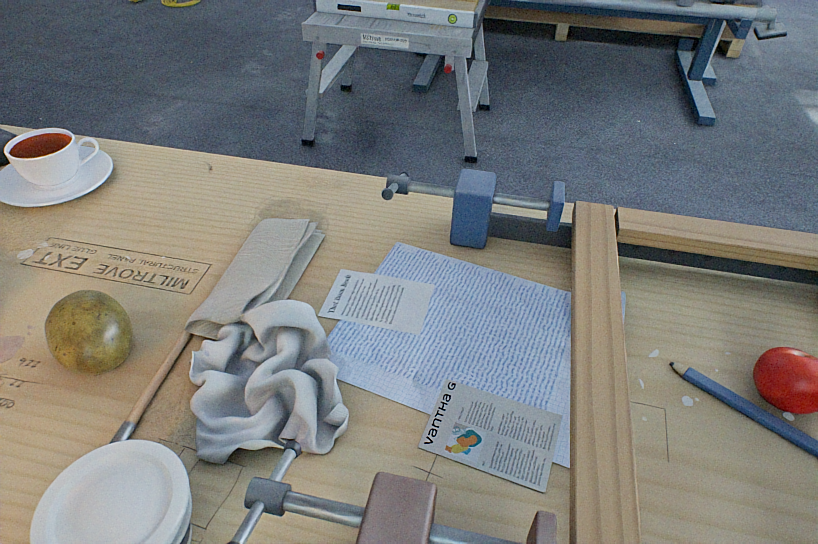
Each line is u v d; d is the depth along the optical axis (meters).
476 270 0.670
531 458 0.491
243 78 2.817
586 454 0.432
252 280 0.625
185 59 2.977
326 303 0.625
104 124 2.446
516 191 2.124
